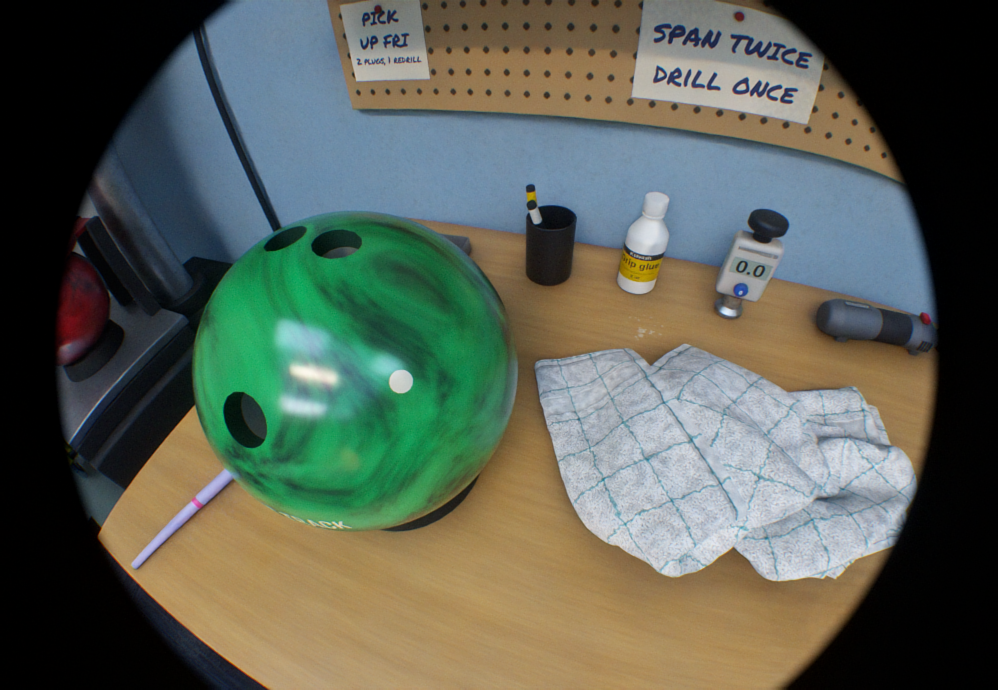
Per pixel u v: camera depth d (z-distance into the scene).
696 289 0.503
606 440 0.330
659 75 0.391
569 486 0.321
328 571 0.297
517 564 0.297
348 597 0.284
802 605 0.255
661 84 0.396
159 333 0.663
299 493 0.183
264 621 0.271
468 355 0.200
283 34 0.498
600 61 0.401
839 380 0.393
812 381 0.395
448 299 0.200
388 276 0.186
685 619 0.262
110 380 0.590
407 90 0.498
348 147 0.617
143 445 0.638
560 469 0.335
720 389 0.329
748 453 0.271
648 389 0.341
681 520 0.257
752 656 0.238
